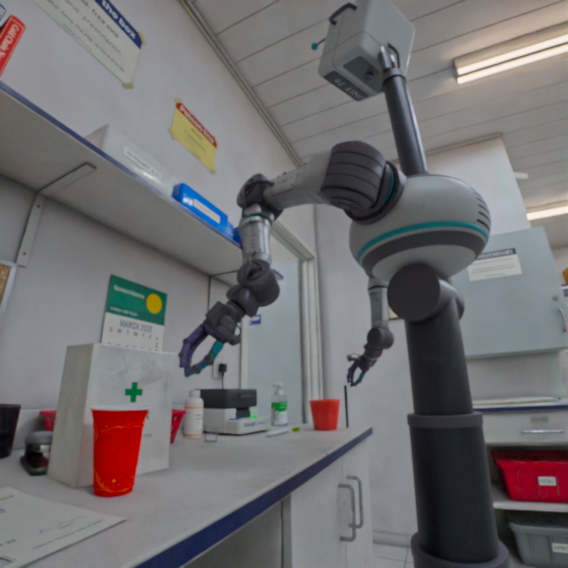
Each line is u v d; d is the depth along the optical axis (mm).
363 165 435
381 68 693
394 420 2116
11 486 380
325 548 609
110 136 696
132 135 1060
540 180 2887
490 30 1596
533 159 2604
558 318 1616
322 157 472
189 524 297
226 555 528
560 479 1379
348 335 2442
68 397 464
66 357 493
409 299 488
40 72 779
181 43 1398
